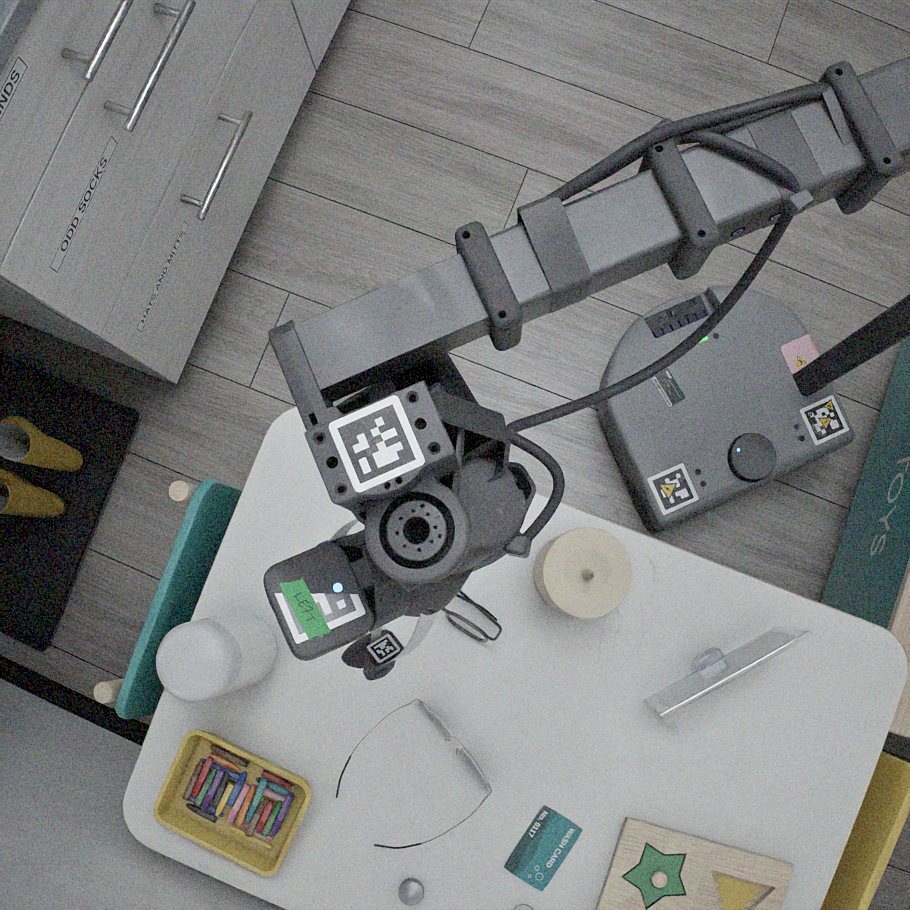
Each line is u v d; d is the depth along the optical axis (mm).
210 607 1125
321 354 412
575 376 1679
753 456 1480
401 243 1713
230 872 1087
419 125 1740
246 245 1718
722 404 1506
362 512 486
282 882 1084
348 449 392
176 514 1662
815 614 1112
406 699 1108
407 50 1759
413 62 1756
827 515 1642
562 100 1741
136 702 1117
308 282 1707
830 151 415
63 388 1688
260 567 1130
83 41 962
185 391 1688
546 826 1087
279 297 1705
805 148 415
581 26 1759
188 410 1683
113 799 1239
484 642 1099
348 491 390
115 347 1329
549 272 411
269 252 1716
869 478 1570
